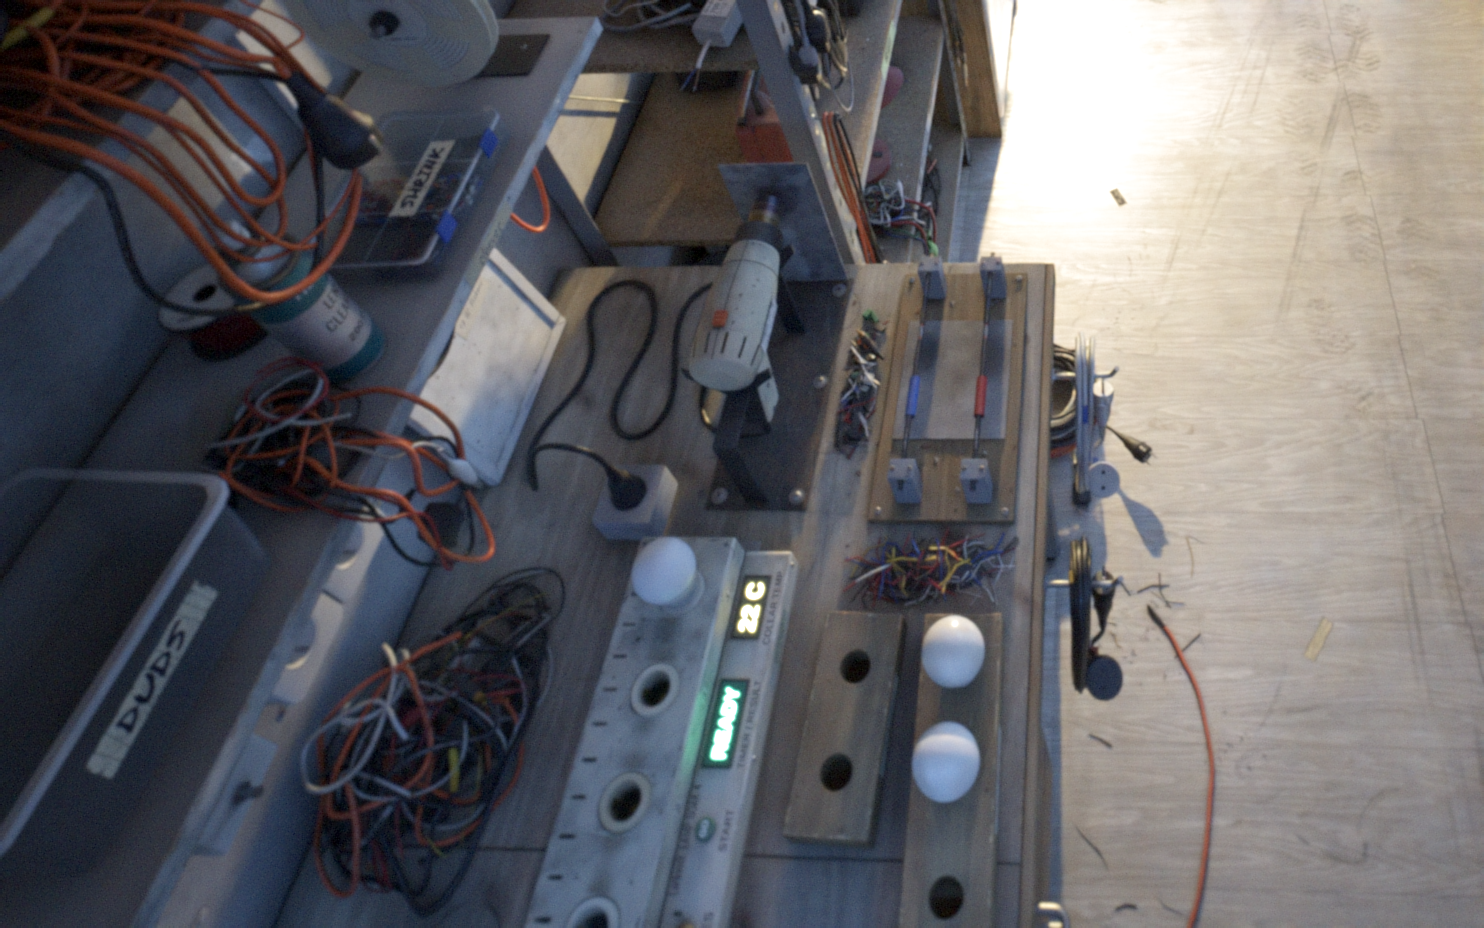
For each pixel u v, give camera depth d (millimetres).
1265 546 1992
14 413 761
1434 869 1631
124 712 616
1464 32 2943
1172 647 1880
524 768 1049
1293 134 2719
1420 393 2189
